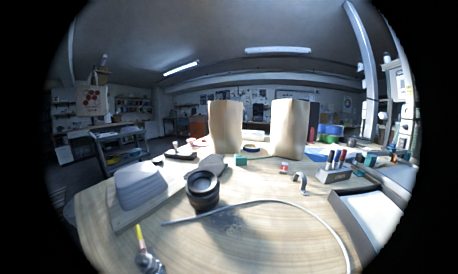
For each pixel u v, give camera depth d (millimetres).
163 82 2894
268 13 684
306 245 62
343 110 2073
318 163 267
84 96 366
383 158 152
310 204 126
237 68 2355
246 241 86
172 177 210
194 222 114
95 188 103
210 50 1535
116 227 56
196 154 361
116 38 600
